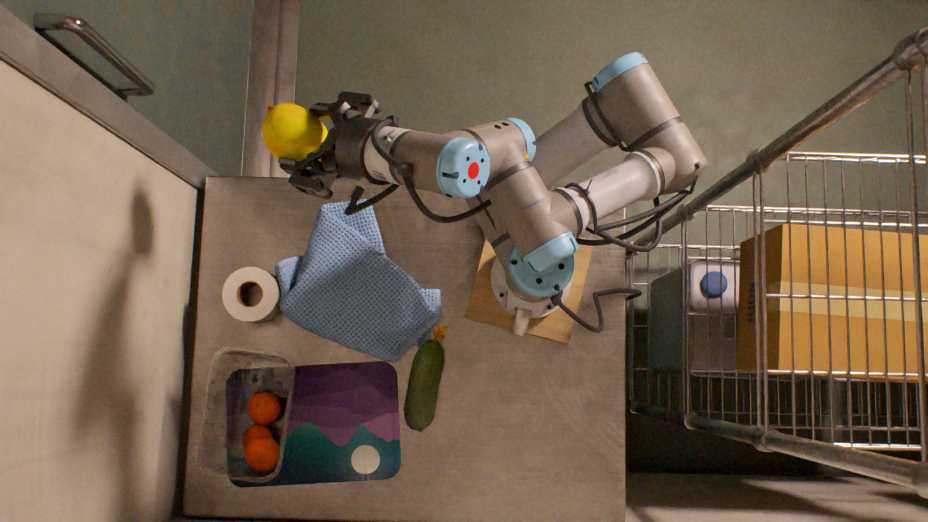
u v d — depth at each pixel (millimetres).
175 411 1240
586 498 1247
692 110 2163
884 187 2143
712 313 1472
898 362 1262
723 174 2141
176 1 1410
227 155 1737
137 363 1090
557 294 1143
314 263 1245
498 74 2167
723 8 2203
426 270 1289
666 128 956
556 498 1246
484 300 1269
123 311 1040
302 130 992
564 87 2166
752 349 1377
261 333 1272
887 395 1076
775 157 1077
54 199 857
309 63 2163
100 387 980
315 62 2164
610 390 1269
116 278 1017
